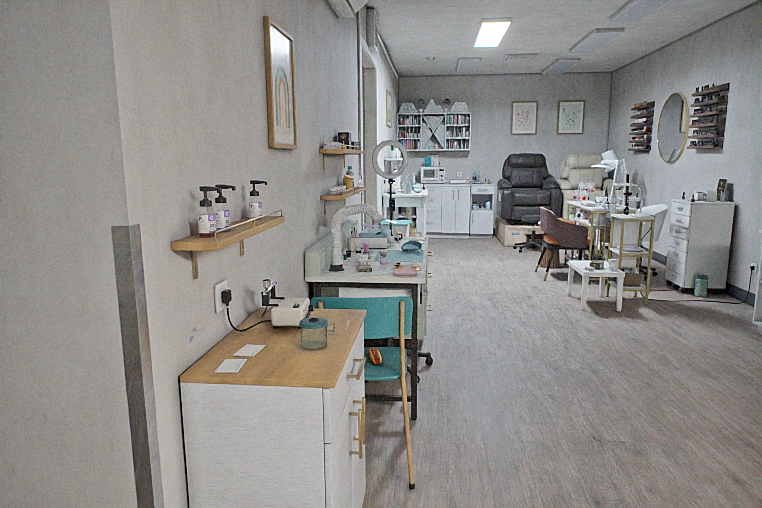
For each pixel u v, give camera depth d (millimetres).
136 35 1162
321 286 2713
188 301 1424
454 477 2289
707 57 5719
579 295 5273
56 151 1130
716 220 5154
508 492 2185
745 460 2403
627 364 3519
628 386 3182
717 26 5523
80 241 1161
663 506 2091
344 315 1874
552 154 9112
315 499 1383
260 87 1986
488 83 9016
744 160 5012
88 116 1110
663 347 3827
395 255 3233
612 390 3130
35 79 1107
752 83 4900
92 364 1211
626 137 8119
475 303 5009
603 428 2693
